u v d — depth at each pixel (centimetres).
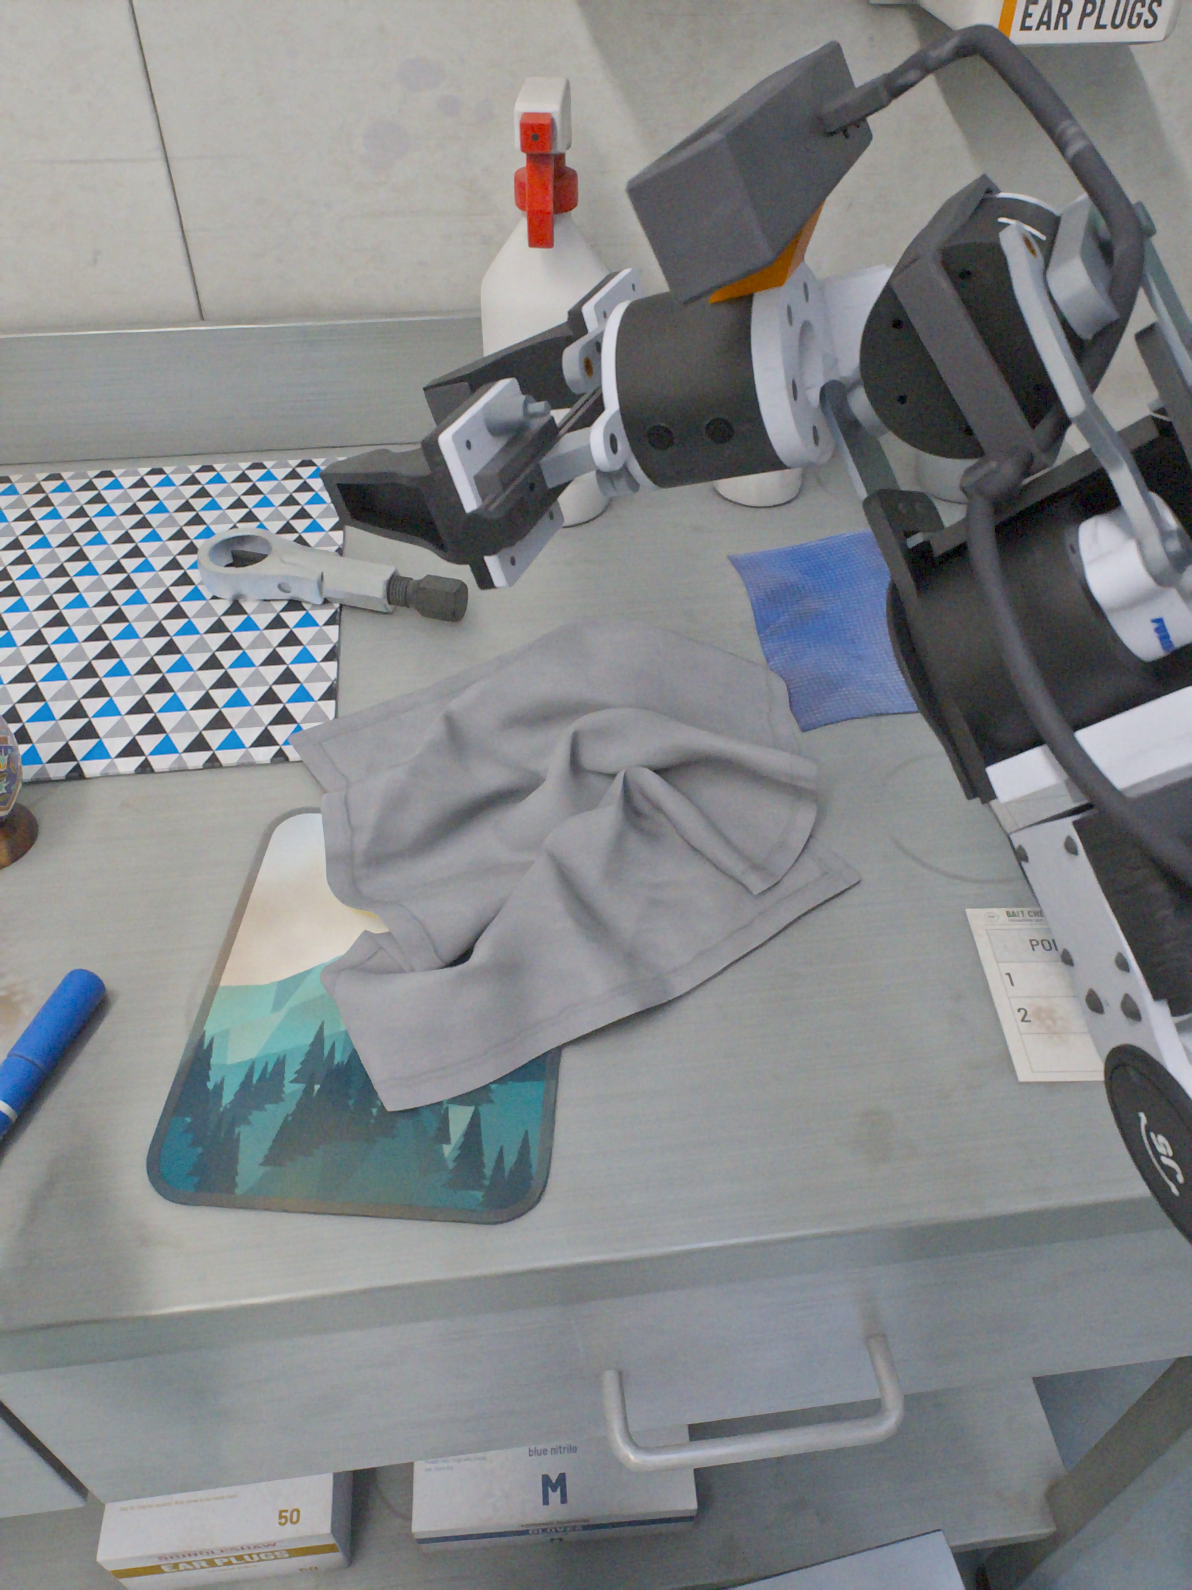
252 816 57.9
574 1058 48.3
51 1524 91.6
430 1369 48.6
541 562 73.8
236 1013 49.3
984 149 76.6
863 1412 98.0
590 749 57.3
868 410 33.1
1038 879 31.7
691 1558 90.4
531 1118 46.0
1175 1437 74.0
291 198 73.4
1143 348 27.6
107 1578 89.1
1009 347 30.0
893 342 30.9
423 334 78.8
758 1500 93.3
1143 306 85.6
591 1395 53.1
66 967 51.3
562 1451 89.7
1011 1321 53.3
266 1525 83.0
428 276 77.8
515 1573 89.6
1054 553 29.1
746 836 56.5
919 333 30.1
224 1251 42.4
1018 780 30.7
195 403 80.1
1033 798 59.0
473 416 32.0
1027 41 59.8
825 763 61.0
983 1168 45.0
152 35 66.6
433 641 67.9
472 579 72.4
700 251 27.0
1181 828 26.8
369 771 59.8
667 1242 42.8
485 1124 45.8
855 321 35.4
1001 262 28.9
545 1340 48.0
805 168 29.6
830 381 34.3
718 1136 45.9
